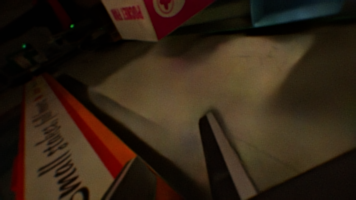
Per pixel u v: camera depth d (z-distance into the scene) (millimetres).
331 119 156
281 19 266
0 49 1900
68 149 179
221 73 289
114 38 788
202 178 159
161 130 233
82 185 132
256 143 166
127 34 301
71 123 226
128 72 477
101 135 177
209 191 148
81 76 648
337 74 194
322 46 244
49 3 771
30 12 722
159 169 185
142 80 395
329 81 191
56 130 227
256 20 295
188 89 289
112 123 296
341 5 205
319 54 233
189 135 207
